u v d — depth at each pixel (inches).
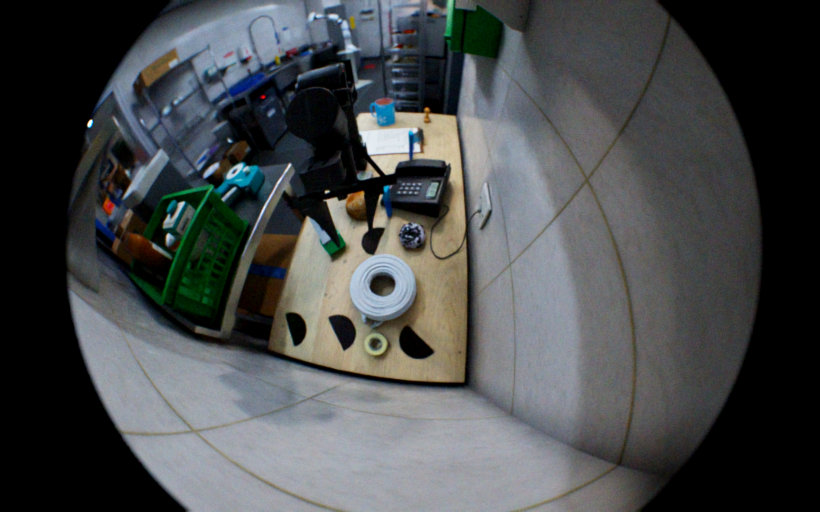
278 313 19.80
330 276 22.05
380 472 3.41
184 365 4.83
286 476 2.13
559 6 3.20
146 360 2.51
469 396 13.41
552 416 5.21
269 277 29.51
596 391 3.70
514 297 11.37
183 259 10.07
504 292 13.00
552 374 6.25
